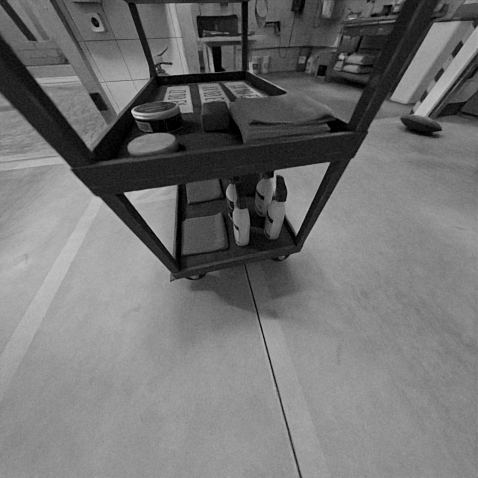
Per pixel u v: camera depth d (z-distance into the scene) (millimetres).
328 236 884
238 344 583
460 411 467
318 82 3746
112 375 537
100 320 645
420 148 1518
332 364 541
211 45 1994
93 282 748
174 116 389
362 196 1093
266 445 437
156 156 248
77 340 603
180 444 442
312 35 4655
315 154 304
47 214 1056
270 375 527
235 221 553
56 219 1024
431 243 838
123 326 629
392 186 1156
